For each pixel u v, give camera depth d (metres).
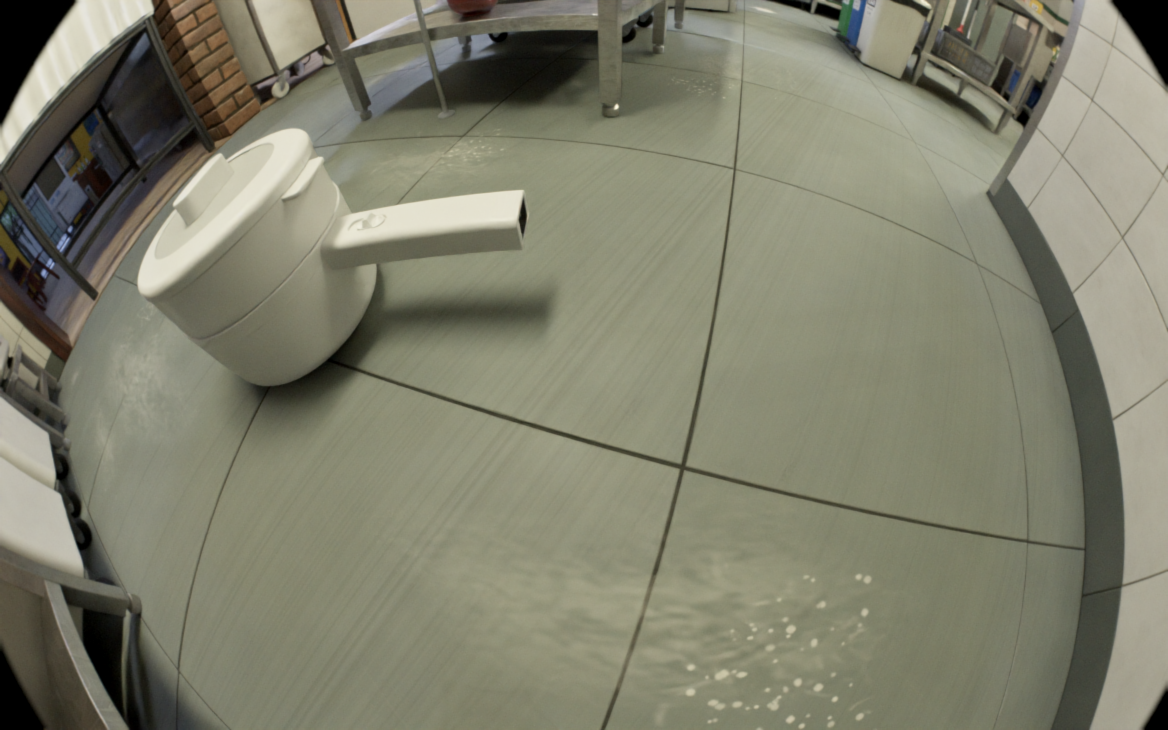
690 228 0.544
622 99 0.763
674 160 0.631
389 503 0.377
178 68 0.641
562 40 1.053
